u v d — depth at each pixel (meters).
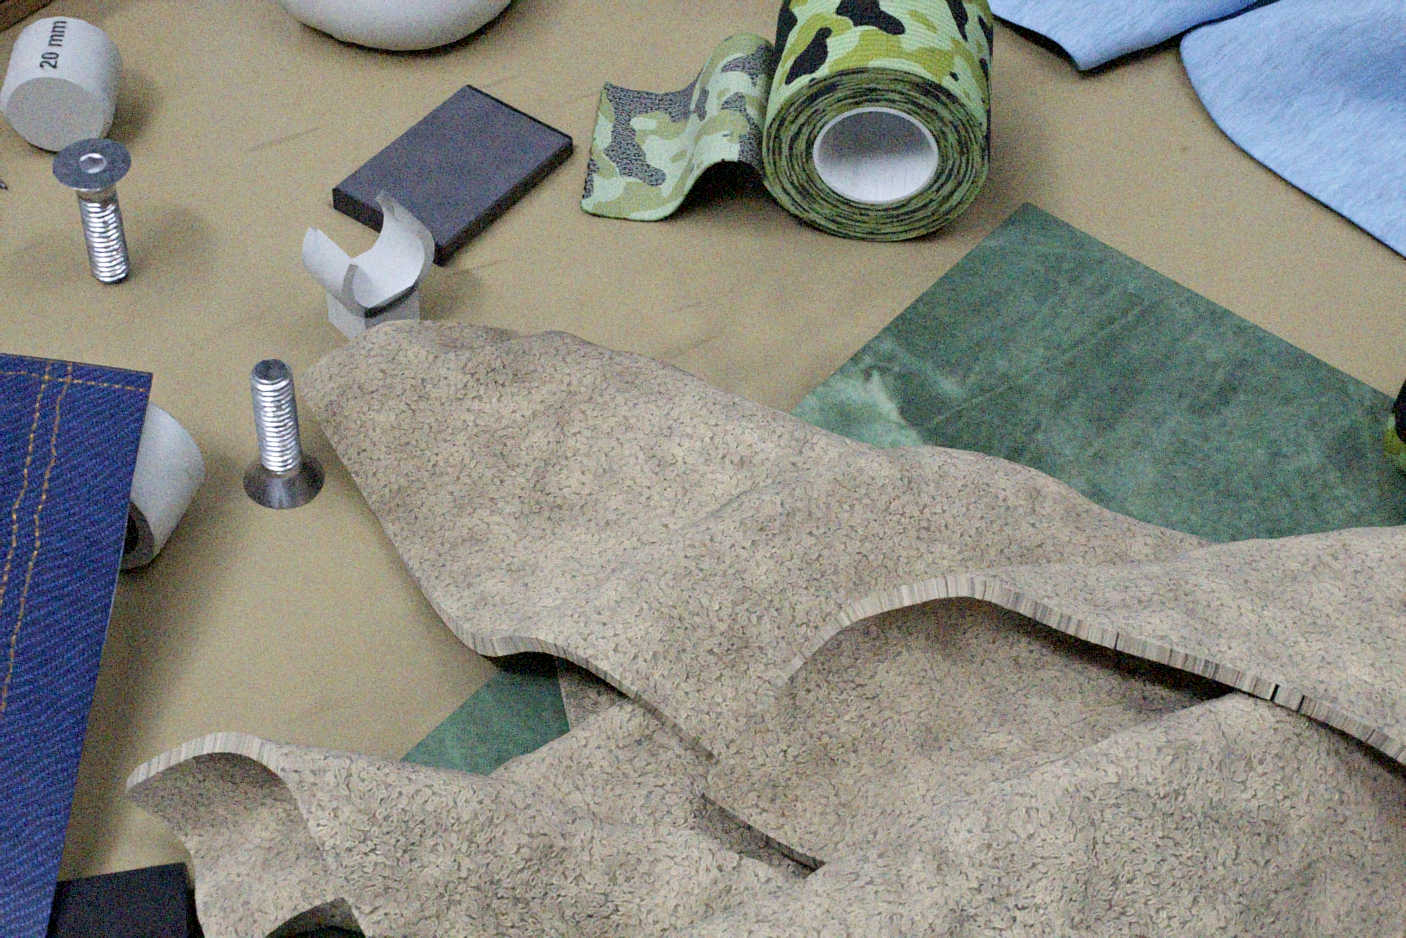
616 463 0.577
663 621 0.521
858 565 0.535
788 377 0.619
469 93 0.676
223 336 0.622
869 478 0.547
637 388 0.587
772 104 0.630
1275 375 0.621
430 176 0.653
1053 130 0.684
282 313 0.628
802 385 0.617
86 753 0.538
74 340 0.619
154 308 0.628
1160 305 0.636
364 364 0.593
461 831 0.484
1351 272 0.651
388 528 0.576
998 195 0.666
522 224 0.652
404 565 0.575
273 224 0.649
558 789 0.508
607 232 0.652
